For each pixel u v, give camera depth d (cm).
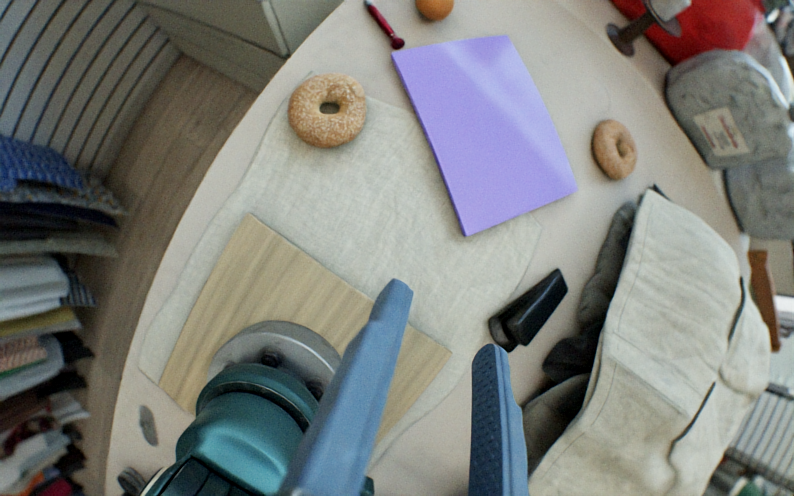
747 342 18.8
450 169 30.3
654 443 17.6
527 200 31.0
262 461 13.6
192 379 28.2
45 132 58.5
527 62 32.5
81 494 94.3
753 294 45.1
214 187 30.1
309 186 30.6
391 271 31.2
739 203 35.5
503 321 30.6
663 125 34.3
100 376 104.5
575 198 32.7
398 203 31.3
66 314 74.2
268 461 13.8
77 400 102.0
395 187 31.3
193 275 29.8
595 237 33.0
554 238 32.5
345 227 30.9
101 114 84.3
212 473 11.0
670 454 17.7
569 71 32.9
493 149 30.7
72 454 84.1
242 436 14.1
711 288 18.9
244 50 66.1
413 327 30.4
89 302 82.5
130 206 107.1
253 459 13.5
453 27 31.9
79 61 57.8
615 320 25.0
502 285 31.9
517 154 31.0
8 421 30.8
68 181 55.3
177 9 54.4
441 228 31.5
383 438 31.0
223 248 30.1
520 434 8.9
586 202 32.9
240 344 24.3
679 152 34.6
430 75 30.3
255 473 12.9
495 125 30.8
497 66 31.0
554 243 32.5
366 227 31.1
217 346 28.5
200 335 28.4
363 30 31.1
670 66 38.3
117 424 28.6
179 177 109.0
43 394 60.4
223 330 28.6
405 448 31.4
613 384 22.2
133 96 97.2
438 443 31.6
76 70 58.9
